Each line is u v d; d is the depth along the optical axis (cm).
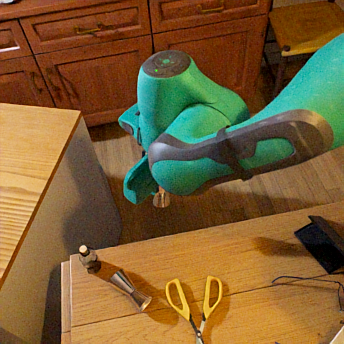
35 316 101.4
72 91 171.7
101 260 87.4
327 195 177.9
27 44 148.8
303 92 35.4
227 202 180.2
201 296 80.3
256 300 78.8
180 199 183.5
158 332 76.6
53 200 103.6
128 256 87.4
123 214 181.1
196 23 154.7
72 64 160.6
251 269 83.0
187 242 88.3
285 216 90.3
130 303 80.7
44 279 104.0
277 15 194.7
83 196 124.5
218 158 42.6
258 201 179.1
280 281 80.9
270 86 227.6
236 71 179.1
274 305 77.9
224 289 80.8
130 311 79.7
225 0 148.9
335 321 75.0
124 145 208.3
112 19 146.9
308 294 78.7
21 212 93.5
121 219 179.5
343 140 36.0
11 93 166.4
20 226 91.0
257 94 224.3
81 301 81.9
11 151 106.4
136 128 62.9
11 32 144.5
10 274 86.8
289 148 37.1
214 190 185.1
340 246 78.7
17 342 104.0
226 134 41.0
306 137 35.4
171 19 152.1
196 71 51.7
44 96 170.7
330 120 34.6
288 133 36.0
